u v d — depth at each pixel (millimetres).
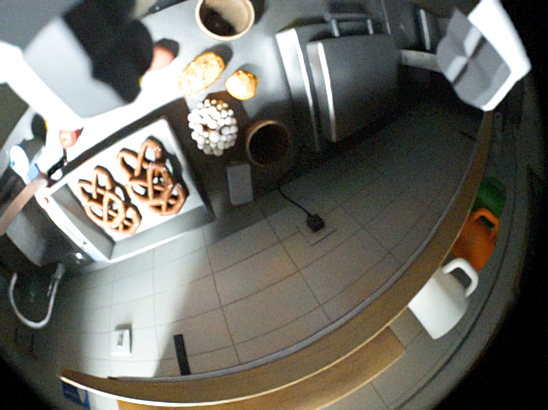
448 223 117
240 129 497
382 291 122
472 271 75
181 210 538
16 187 409
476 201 159
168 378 101
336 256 372
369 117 397
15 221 392
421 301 123
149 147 427
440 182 364
